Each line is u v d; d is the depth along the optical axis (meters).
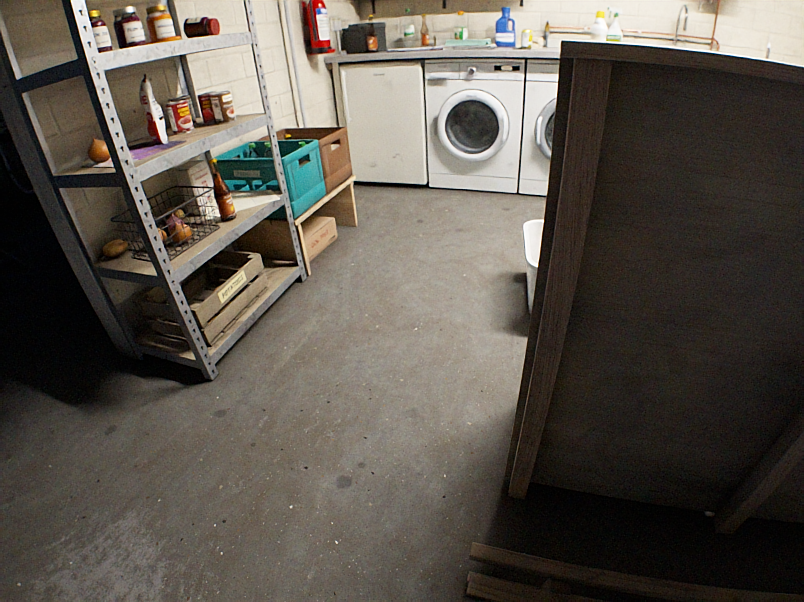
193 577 0.868
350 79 2.524
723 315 0.614
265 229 1.885
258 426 1.248
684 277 0.602
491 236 2.208
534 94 2.284
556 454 0.935
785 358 0.615
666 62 0.410
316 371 1.438
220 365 1.484
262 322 1.689
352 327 1.631
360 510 1.013
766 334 0.605
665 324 0.659
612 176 0.555
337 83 2.590
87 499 1.027
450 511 0.999
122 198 1.361
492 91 2.348
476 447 1.151
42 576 0.831
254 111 1.962
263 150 1.954
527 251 1.527
